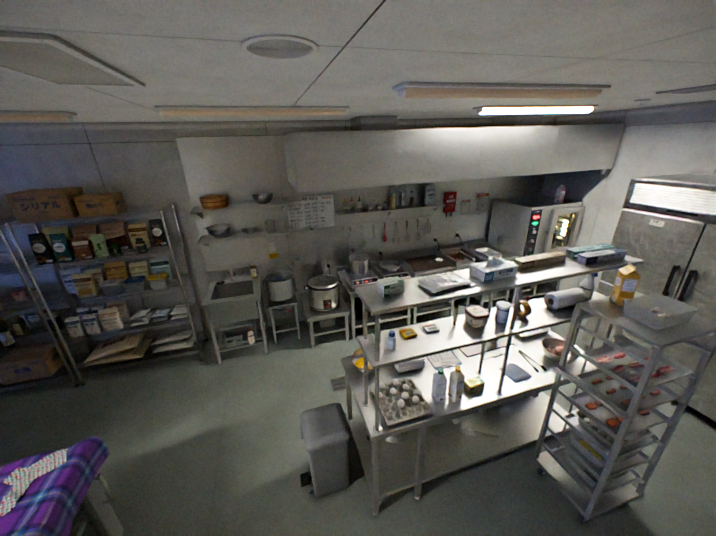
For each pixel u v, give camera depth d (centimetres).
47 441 259.4
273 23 63.8
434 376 183.1
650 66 120.5
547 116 414.4
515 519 195.6
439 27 69.3
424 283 157.7
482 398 189.0
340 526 194.8
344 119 335.0
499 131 301.3
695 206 240.5
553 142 324.7
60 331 318.3
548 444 242.0
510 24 69.2
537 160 326.9
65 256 280.3
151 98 154.5
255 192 343.4
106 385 318.0
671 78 150.6
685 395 163.5
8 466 153.4
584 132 332.0
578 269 172.6
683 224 248.7
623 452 172.2
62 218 268.9
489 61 102.0
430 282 156.4
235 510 205.3
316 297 348.8
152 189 313.3
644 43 88.7
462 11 61.1
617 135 346.8
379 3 56.2
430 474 204.0
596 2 59.6
